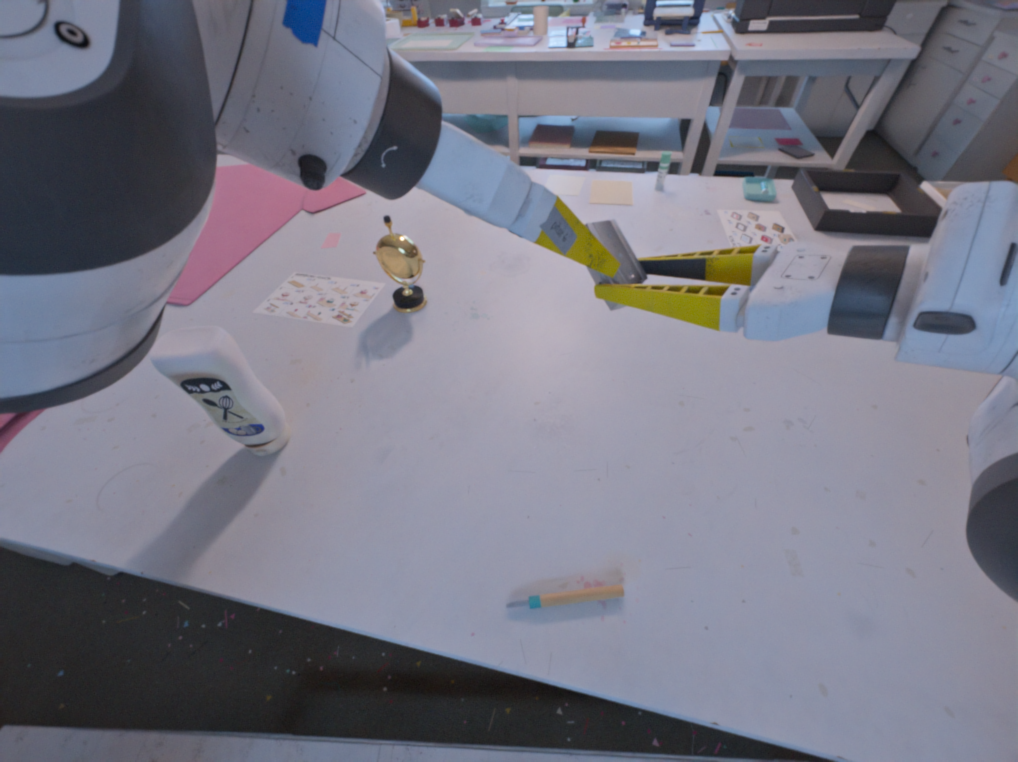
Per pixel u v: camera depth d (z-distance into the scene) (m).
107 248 0.092
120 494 0.537
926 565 0.440
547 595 0.425
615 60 1.706
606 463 0.537
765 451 0.540
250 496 0.527
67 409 0.640
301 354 0.702
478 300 0.783
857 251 0.272
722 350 0.667
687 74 1.720
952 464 0.517
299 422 0.604
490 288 0.807
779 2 1.694
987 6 2.440
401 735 0.977
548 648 0.404
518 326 0.728
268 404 0.522
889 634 0.400
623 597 0.431
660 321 0.721
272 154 0.169
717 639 0.403
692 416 0.582
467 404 0.614
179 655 1.106
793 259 0.313
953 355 0.242
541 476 0.529
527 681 1.036
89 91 0.081
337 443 0.576
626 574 0.446
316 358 0.694
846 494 0.496
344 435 0.585
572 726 0.975
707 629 0.409
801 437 0.552
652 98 1.806
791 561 0.448
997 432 0.241
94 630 1.156
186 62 0.102
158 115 0.092
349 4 0.153
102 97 0.082
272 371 0.678
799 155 1.881
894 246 0.265
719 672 0.385
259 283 0.852
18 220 0.079
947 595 0.420
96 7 0.084
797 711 0.365
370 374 0.664
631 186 1.081
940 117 2.692
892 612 0.412
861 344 0.663
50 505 0.531
